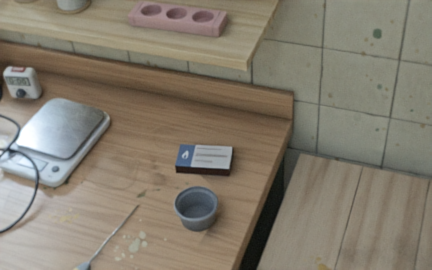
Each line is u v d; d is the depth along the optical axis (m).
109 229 1.209
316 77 1.315
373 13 1.163
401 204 1.300
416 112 1.284
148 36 1.075
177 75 1.426
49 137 1.361
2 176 1.333
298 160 1.412
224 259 1.140
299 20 1.234
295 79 1.340
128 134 1.399
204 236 1.181
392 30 1.173
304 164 1.402
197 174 1.296
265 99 1.378
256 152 1.329
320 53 1.270
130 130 1.408
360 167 1.383
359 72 1.267
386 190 1.330
